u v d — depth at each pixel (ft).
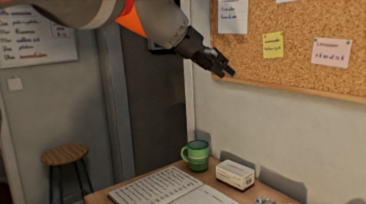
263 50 3.079
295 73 2.824
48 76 7.010
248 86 3.419
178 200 3.150
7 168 6.867
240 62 3.388
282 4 2.799
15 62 6.534
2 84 6.499
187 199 3.157
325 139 2.756
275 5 2.864
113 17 1.718
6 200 8.712
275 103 3.145
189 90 4.382
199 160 3.748
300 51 2.737
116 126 7.469
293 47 2.788
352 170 2.605
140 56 8.310
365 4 2.224
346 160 2.631
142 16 2.098
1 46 6.328
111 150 8.275
